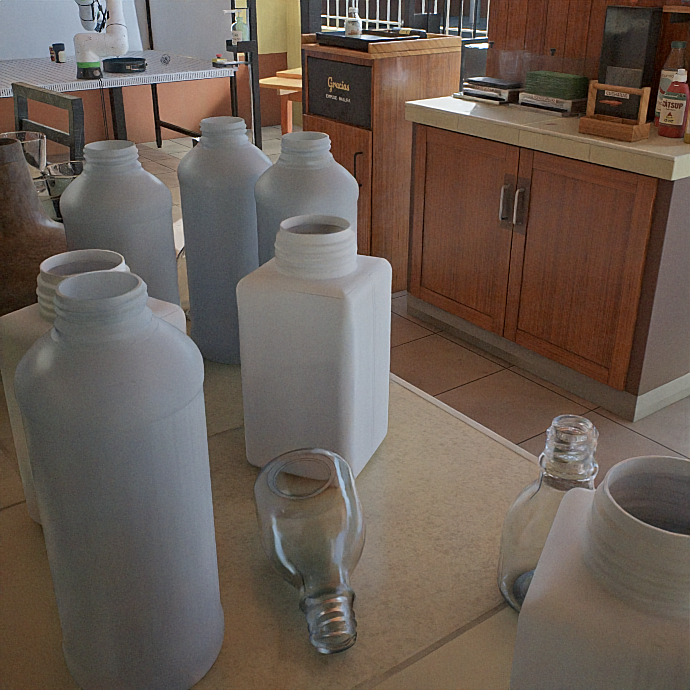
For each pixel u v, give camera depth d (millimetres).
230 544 562
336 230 612
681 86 2595
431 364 3224
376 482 627
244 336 594
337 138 3674
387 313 626
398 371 3171
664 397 2894
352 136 3584
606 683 287
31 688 452
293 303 568
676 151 2481
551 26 3162
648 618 284
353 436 601
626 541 285
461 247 3263
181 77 5288
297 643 481
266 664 467
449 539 566
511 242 3038
